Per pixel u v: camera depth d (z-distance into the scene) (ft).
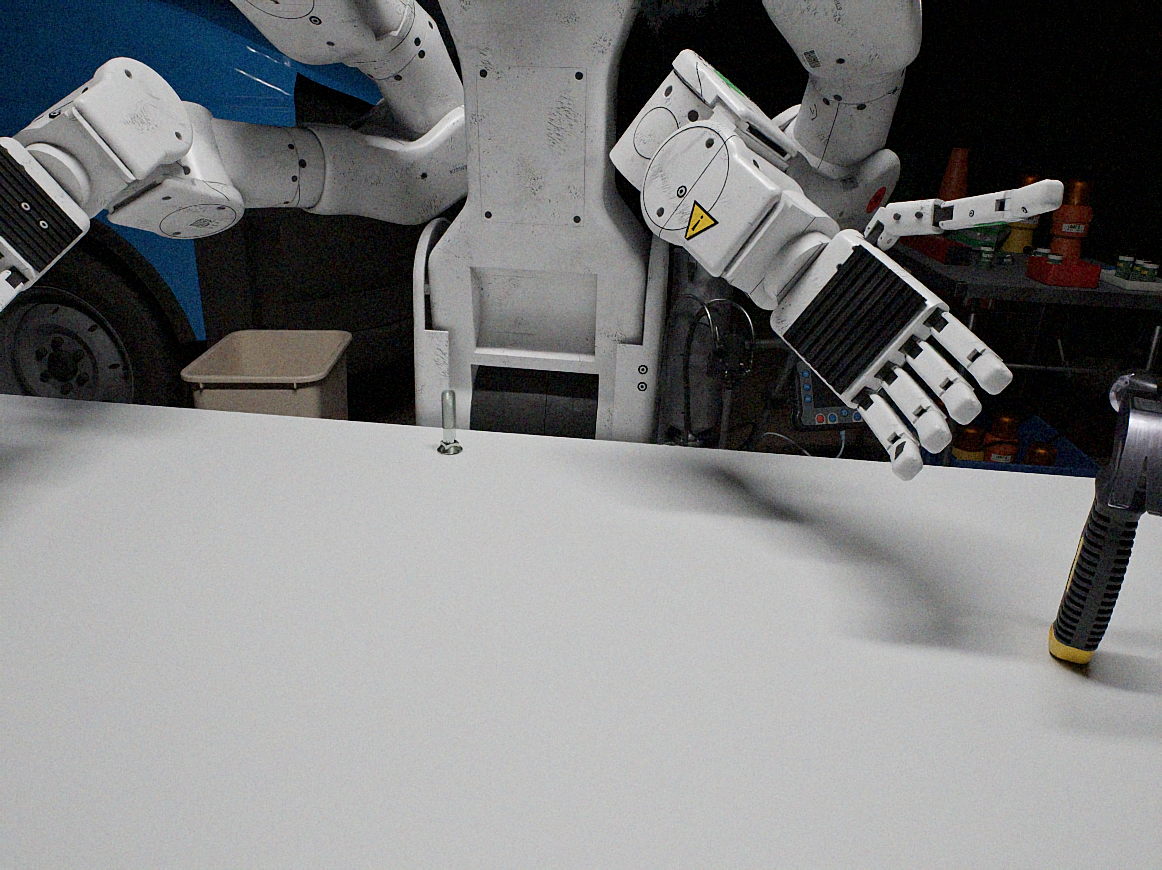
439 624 1.427
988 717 1.240
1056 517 1.915
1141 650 1.414
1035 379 10.908
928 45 21.385
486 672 1.307
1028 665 1.366
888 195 2.683
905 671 1.344
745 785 1.098
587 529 1.782
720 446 6.386
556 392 2.388
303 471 2.015
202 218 2.287
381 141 2.678
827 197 2.415
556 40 1.928
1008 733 1.206
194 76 5.945
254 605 1.459
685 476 2.070
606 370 2.315
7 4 5.756
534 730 1.186
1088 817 1.054
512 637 1.399
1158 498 1.108
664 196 1.762
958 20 21.642
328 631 1.395
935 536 1.804
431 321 2.472
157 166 2.060
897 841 1.014
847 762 1.143
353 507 1.841
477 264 2.225
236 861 0.951
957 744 1.182
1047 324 12.999
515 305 2.363
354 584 1.538
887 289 1.513
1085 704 1.273
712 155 1.681
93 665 1.279
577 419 2.371
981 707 1.262
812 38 2.013
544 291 2.322
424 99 2.632
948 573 1.652
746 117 1.730
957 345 1.399
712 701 1.259
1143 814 1.059
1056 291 5.948
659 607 1.503
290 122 6.228
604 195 2.144
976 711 1.252
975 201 1.387
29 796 1.024
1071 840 1.018
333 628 1.403
